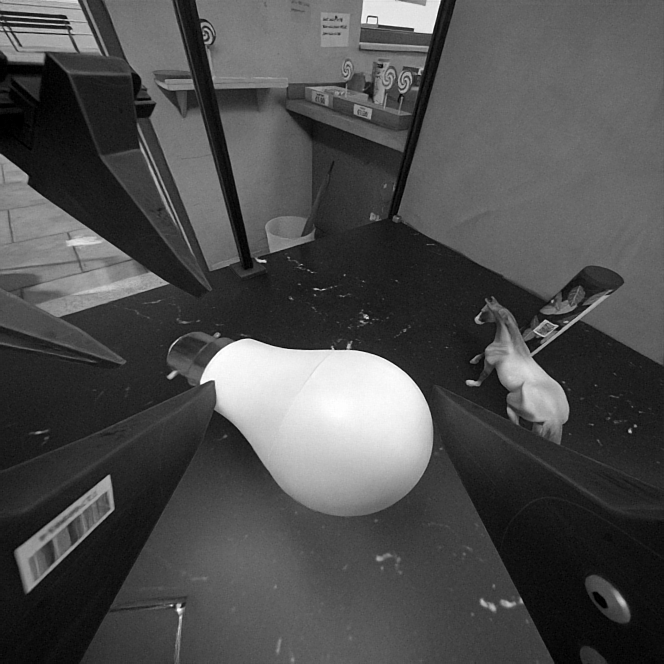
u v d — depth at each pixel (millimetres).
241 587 278
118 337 479
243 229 537
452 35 528
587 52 412
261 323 521
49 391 406
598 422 425
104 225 109
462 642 262
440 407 94
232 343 111
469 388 452
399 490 78
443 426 91
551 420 307
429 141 663
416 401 86
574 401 447
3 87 88
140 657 244
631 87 394
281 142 1414
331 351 101
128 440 58
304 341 498
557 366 494
